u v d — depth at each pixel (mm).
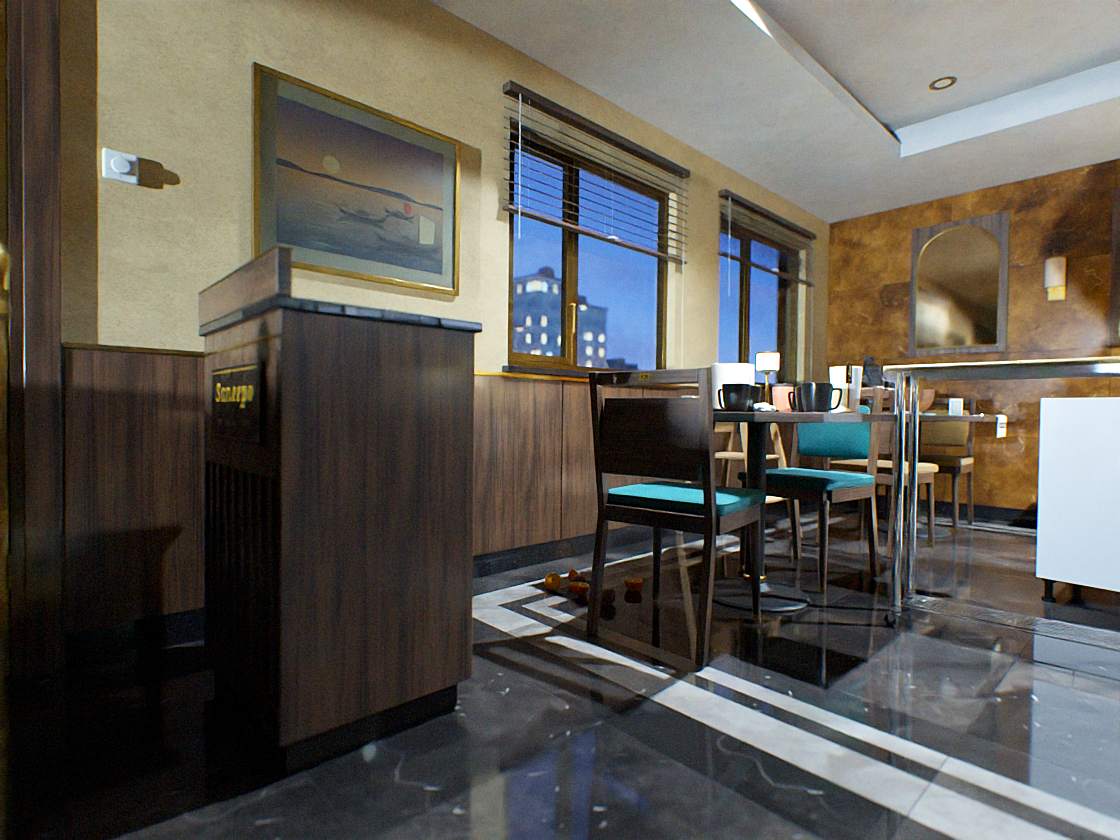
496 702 1485
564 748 1285
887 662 1755
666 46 2669
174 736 1314
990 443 4254
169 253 1799
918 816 1080
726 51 2700
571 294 3058
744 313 4257
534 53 2733
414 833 1021
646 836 1020
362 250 2205
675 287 3578
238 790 1130
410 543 1339
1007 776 1203
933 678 1651
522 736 1330
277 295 1121
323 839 1004
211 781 1156
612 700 1502
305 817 1058
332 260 2129
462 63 2503
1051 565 2320
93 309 1677
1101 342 3818
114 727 1348
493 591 2403
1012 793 1149
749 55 2728
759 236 4159
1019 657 1803
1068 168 3917
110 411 1697
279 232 2002
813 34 2940
